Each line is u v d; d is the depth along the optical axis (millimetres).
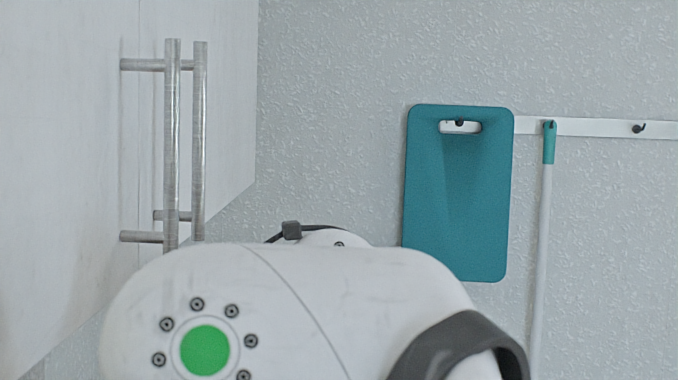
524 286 2115
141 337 313
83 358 1593
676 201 2057
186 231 891
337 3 2060
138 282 328
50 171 529
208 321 311
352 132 2098
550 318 2120
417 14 2048
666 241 2072
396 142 2093
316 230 617
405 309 316
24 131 489
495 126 2012
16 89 477
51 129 528
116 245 664
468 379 284
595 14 2015
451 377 288
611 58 2025
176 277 323
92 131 600
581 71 2035
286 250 338
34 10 495
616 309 2104
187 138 877
